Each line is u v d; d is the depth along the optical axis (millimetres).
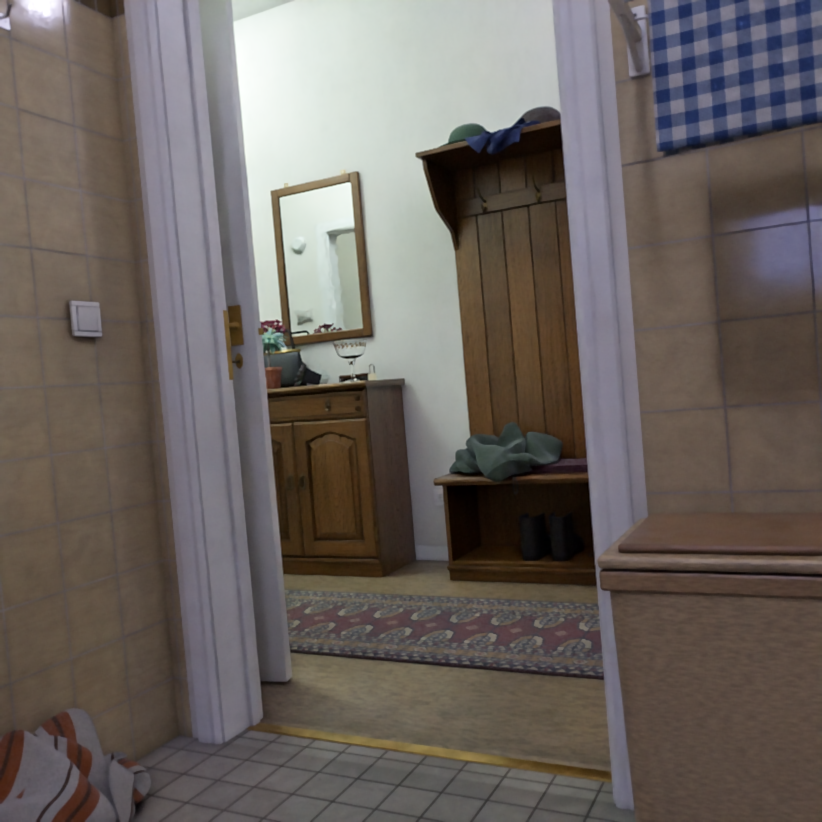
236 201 2318
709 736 1136
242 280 2326
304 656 2596
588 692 2109
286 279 4143
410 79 3771
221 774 1818
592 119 1475
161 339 1973
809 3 1040
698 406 1439
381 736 1947
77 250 1860
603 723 1915
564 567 3221
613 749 1538
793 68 1053
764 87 1067
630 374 1490
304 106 4039
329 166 3997
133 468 1971
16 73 1743
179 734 2051
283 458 3778
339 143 3963
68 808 1443
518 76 3540
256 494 2349
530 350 3580
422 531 3897
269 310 4215
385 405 3724
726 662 1117
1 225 1688
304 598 3318
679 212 1432
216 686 1978
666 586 1139
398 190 3837
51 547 1749
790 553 1087
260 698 2116
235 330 2332
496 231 3615
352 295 3975
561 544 3270
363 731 1984
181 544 1987
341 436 3638
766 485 1398
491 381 3672
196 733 2027
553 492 3564
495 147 3230
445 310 3768
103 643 1857
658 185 1445
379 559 3588
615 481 1499
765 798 1110
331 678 2374
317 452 3691
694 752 1148
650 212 1454
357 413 3582
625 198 1472
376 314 3933
